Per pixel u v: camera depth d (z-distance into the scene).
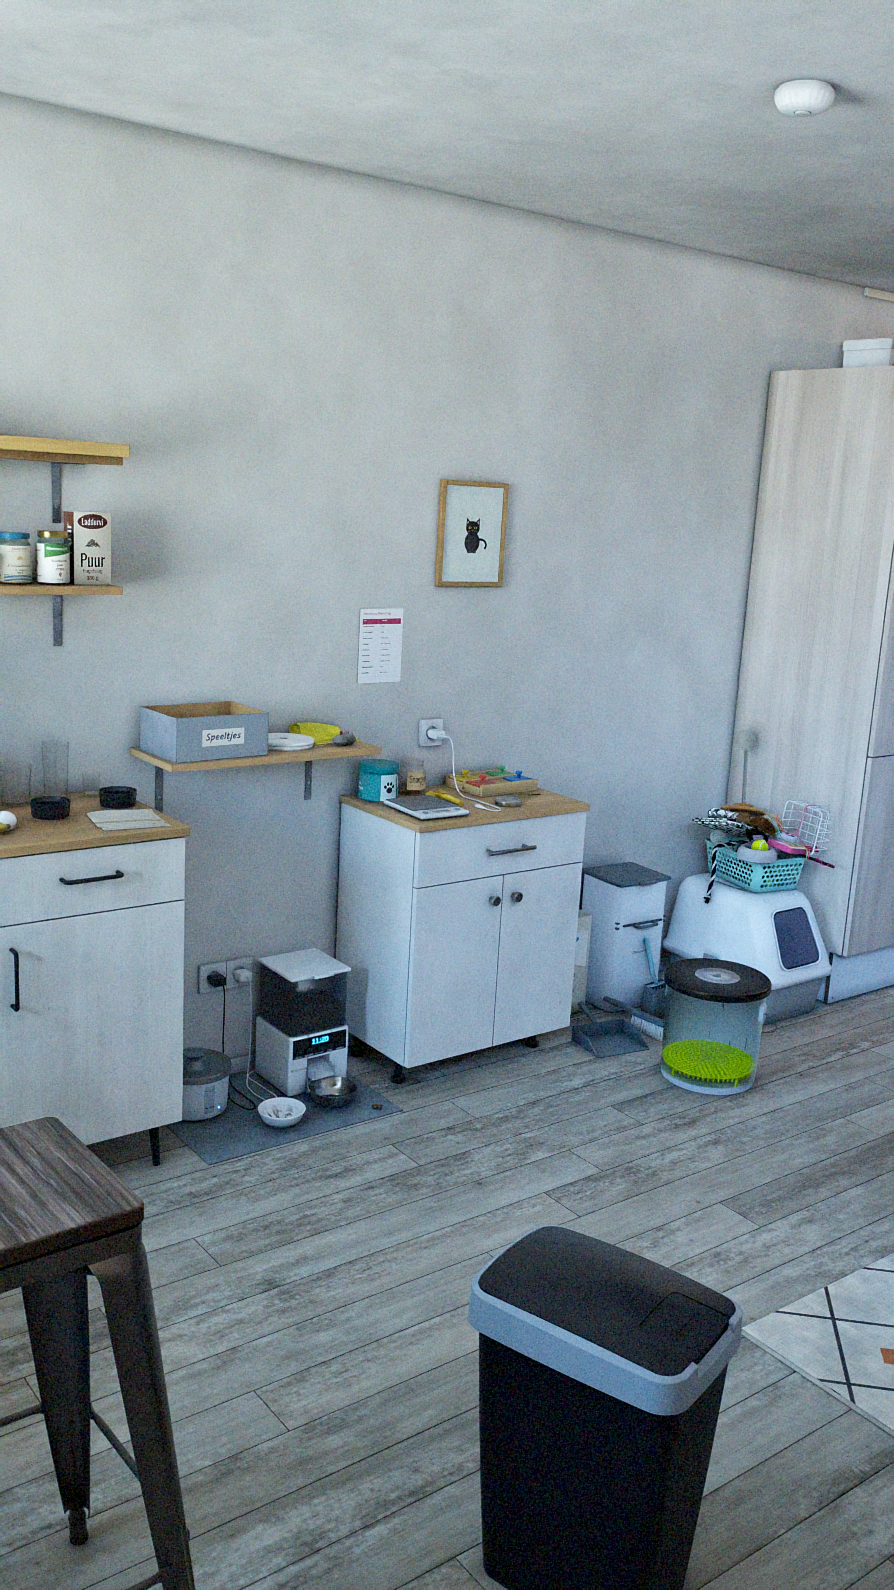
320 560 3.601
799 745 4.544
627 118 2.805
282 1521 2.151
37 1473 2.224
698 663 4.593
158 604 3.345
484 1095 3.722
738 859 4.452
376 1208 3.105
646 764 4.542
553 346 3.926
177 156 3.137
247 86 2.730
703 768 4.724
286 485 3.492
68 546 3.020
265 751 3.372
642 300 4.096
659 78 2.531
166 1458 1.694
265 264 3.327
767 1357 2.638
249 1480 2.235
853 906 4.432
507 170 3.309
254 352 3.359
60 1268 1.577
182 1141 3.368
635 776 4.522
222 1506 2.175
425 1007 3.643
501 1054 4.002
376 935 3.712
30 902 2.846
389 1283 2.814
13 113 2.901
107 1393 2.428
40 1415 2.361
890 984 4.770
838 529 4.339
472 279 3.706
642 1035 4.206
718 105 2.680
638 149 3.045
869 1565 2.129
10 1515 2.132
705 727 4.684
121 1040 3.050
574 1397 1.877
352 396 3.555
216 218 3.226
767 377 4.502
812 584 4.440
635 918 4.339
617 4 2.169
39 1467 2.238
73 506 3.162
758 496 4.585
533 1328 1.886
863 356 4.560
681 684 4.564
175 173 3.143
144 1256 1.660
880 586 4.233
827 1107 3.768
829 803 4.467
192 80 2.711
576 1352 1.848
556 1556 1.960
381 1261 2.892
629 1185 3.274
